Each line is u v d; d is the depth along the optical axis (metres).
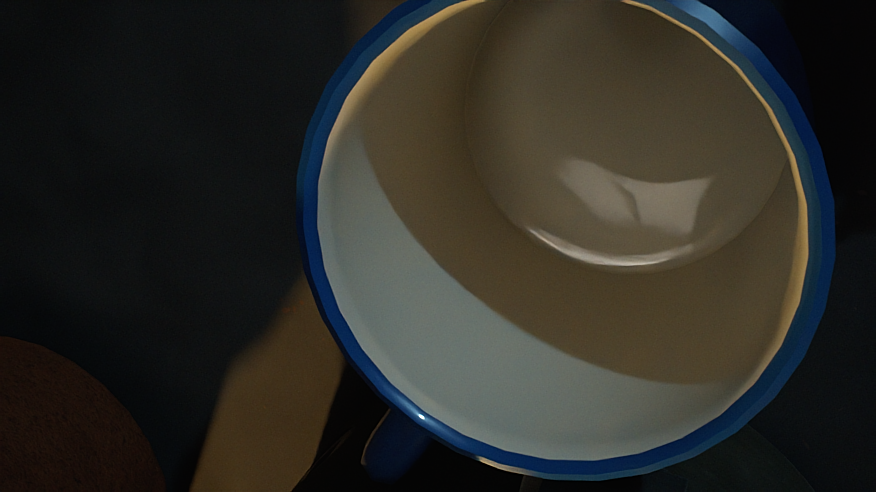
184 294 0.312
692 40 0.244
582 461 0.188
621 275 0.265
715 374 0.192
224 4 0.280
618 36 0.249
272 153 0.290
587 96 0.255
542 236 0.269
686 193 0.256
